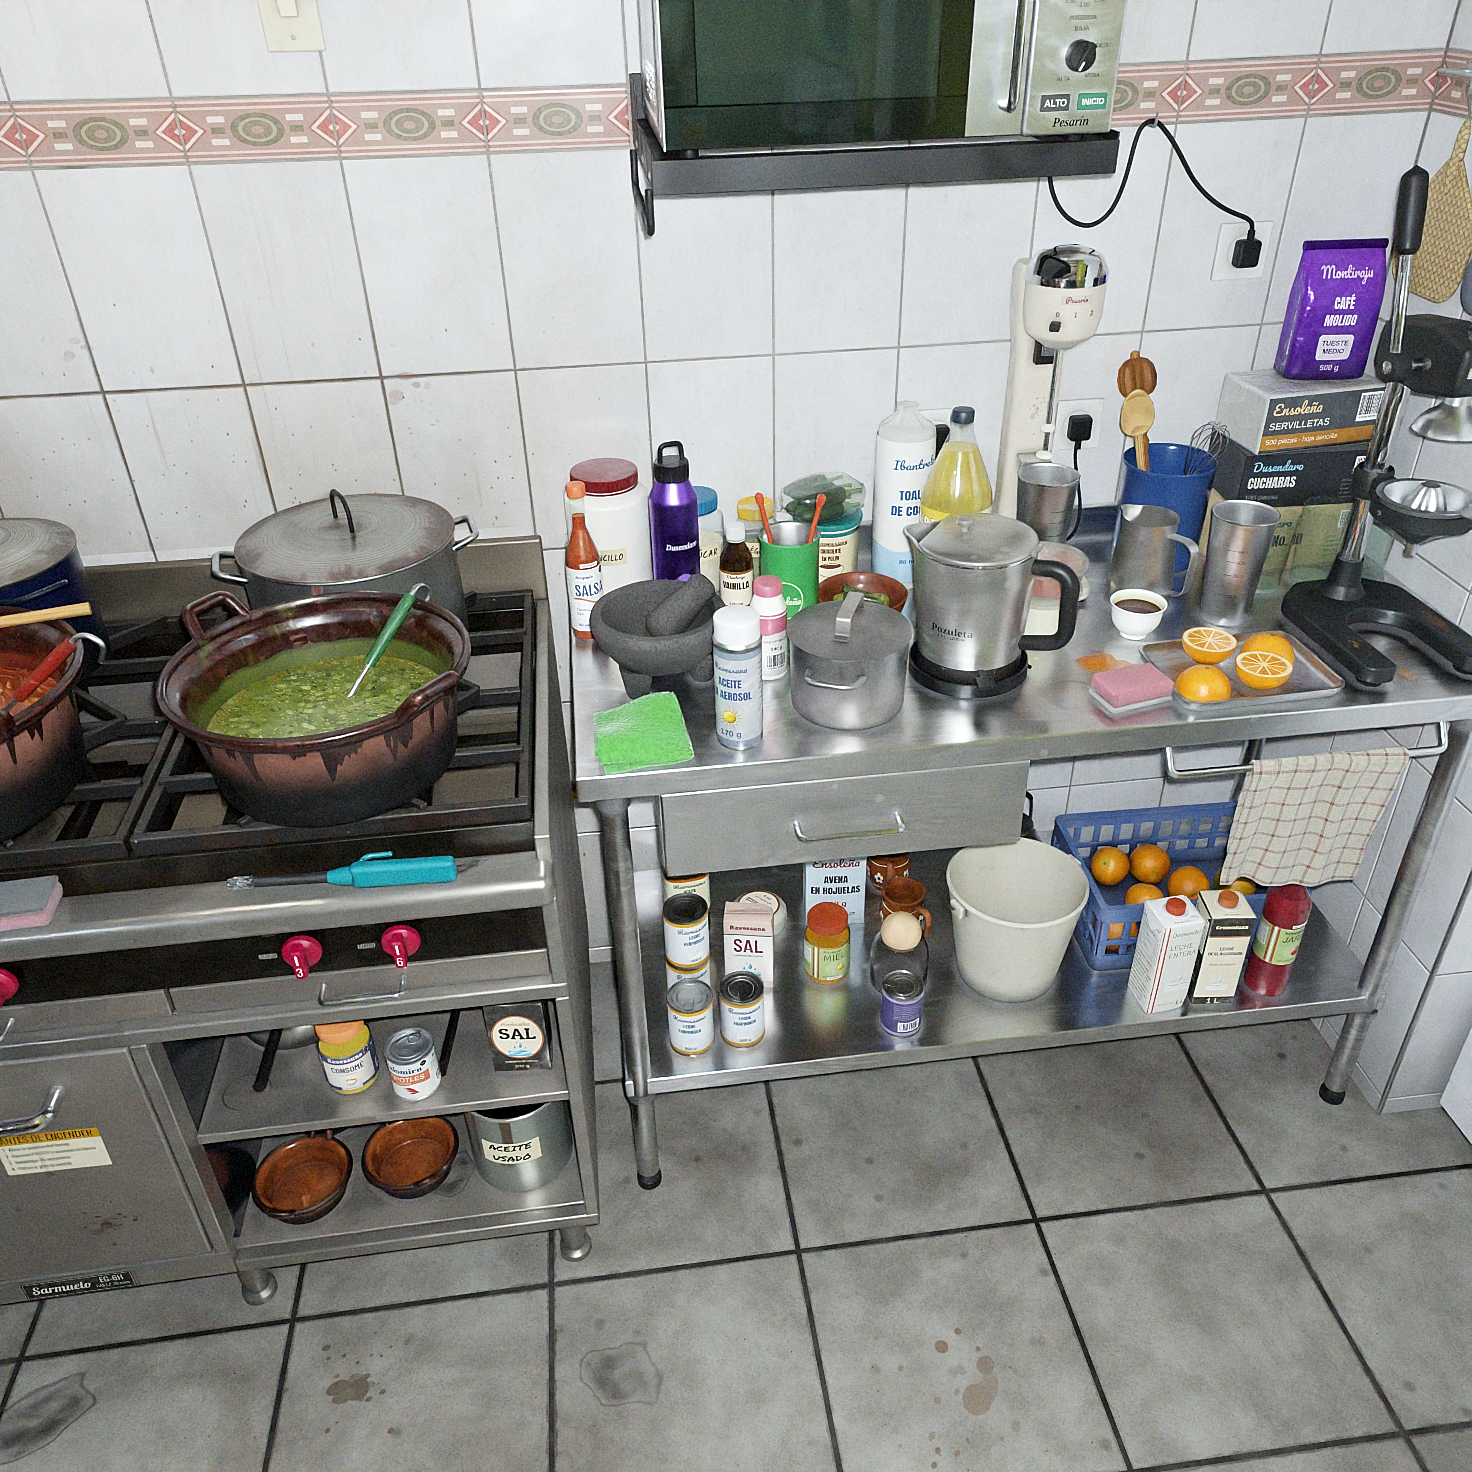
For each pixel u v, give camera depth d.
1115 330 1.982
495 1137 1.848
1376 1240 2.019
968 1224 2.054
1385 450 1.758
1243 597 1.849
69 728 1.505
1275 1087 2.280
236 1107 1.758
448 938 1.572
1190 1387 1.825
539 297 1.837
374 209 1.743
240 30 1.609
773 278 1.868
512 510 2.013
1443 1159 2.146
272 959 1.552
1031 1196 2.096
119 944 1.456
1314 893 2.357
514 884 1.492
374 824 1.507
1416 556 1.977
